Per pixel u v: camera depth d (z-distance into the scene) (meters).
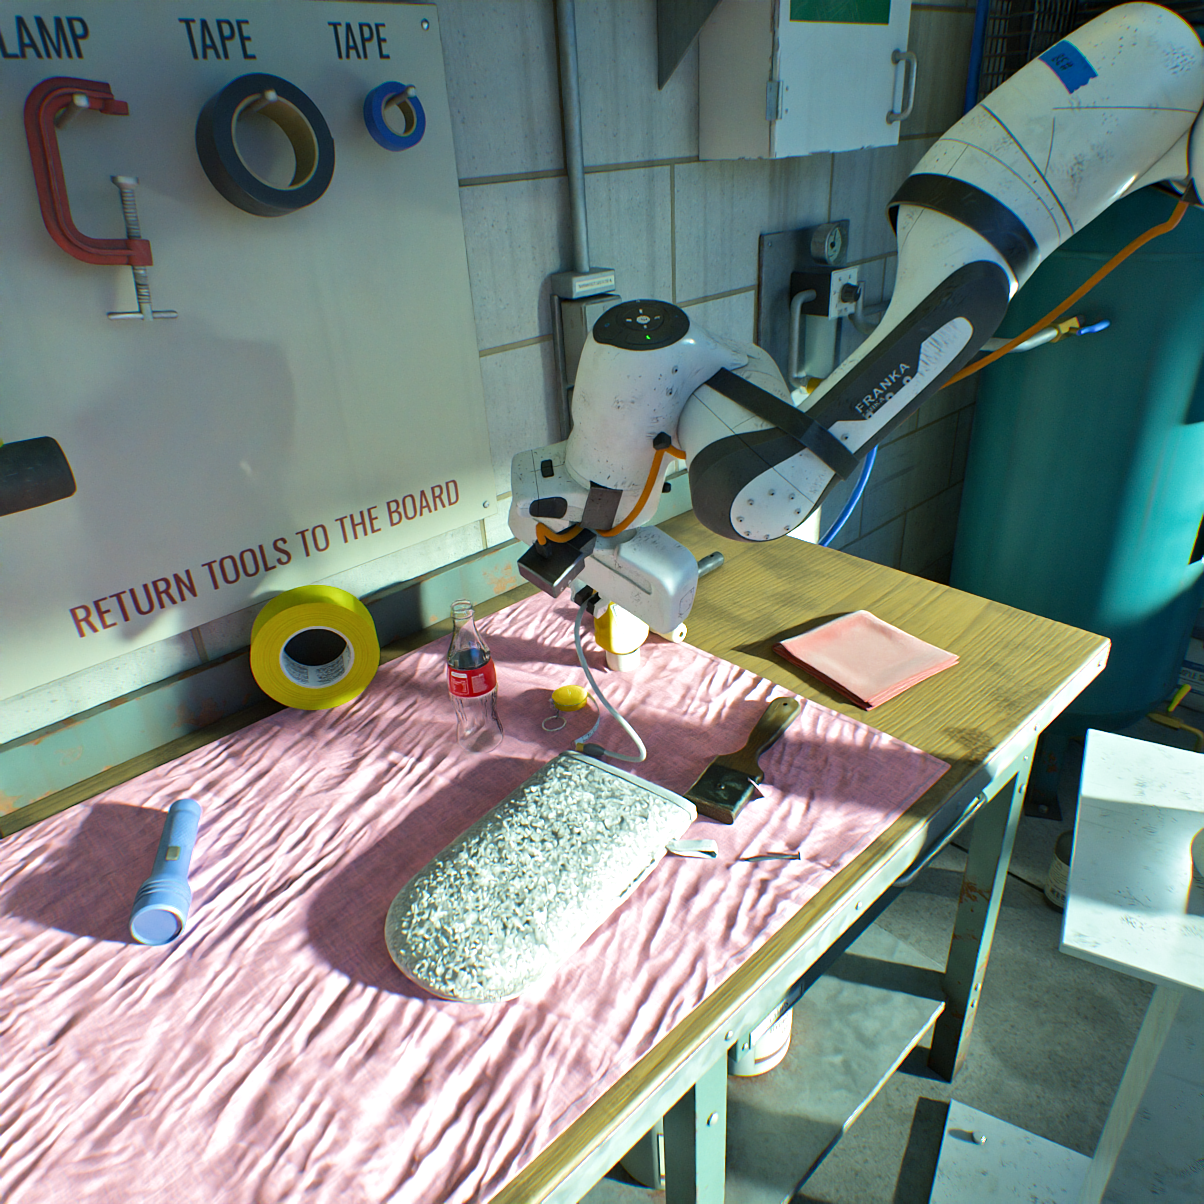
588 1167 0.588
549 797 0.846
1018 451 1.748
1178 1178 0.963
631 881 0.764
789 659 1.087
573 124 1.108
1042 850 1.965
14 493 0.752
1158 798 0.906
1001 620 1.147
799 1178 1.200
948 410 2.118
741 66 1.202
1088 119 0.539
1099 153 0.546
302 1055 0.653
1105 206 0.582
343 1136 0.598
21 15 0.727
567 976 0.701
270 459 0.992
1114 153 0.547
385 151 0.970
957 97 1.722
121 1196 0.572
